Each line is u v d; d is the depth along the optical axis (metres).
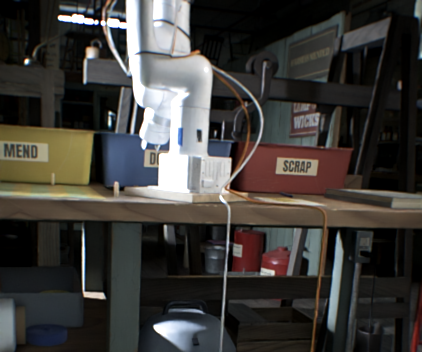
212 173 1.227
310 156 1.691
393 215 1.291
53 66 4.265
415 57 2.339
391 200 1.360
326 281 2.446
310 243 4.161
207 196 1.197
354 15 7.369
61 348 1.295
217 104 9.177
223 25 10.994
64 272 1.742
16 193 1.142
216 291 2.321
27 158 1.483
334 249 6.772
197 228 2.261
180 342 1.775
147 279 2.231
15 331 1.216
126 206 1.124
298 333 2.668
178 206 1.153
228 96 2.407
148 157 1.565
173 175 1.228
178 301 1.872
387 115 6.479
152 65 1.153
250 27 10.172
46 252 1.947
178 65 1.175
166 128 1.367
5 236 4.780
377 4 6.871
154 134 1.369
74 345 1.320
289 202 1.331
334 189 1.588
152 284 2.241
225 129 2.452
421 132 6.140
